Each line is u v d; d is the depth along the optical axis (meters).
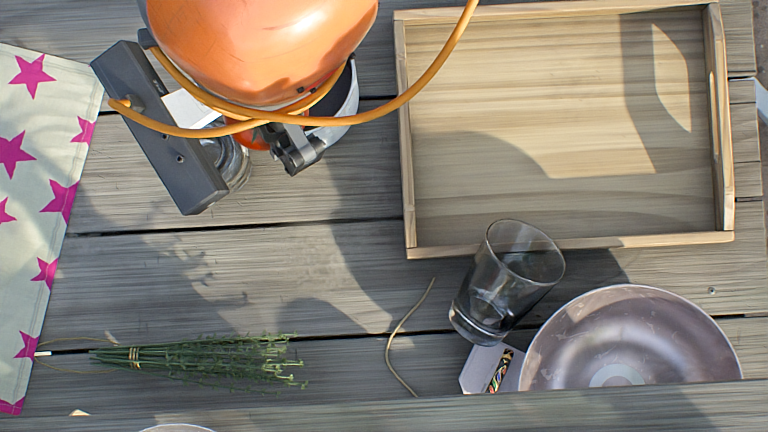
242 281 1.570
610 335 1.562
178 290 1.570
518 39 1.573
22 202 1.572
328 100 1.575
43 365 1.566
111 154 1.576
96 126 1.578
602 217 1.564
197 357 1.542
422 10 1.542
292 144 1.163
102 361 1.539
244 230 1.573
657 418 1.284
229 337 1.568
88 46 1.582
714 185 1.559
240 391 1.565
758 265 1.570
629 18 1.573
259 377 1.509
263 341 1.676
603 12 1.559
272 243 1.572
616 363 1.564
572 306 1.515
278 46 0.893
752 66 1.579
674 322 1.539
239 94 0.938
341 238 1.572
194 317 1.569
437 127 1.569
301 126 1.196
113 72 1.125
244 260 1.571
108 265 1.571
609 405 1.285
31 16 1.583
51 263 1.569
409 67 1.572
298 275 1.570
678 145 1.567
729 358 1.496
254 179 1.575
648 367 1.564
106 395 1.565
